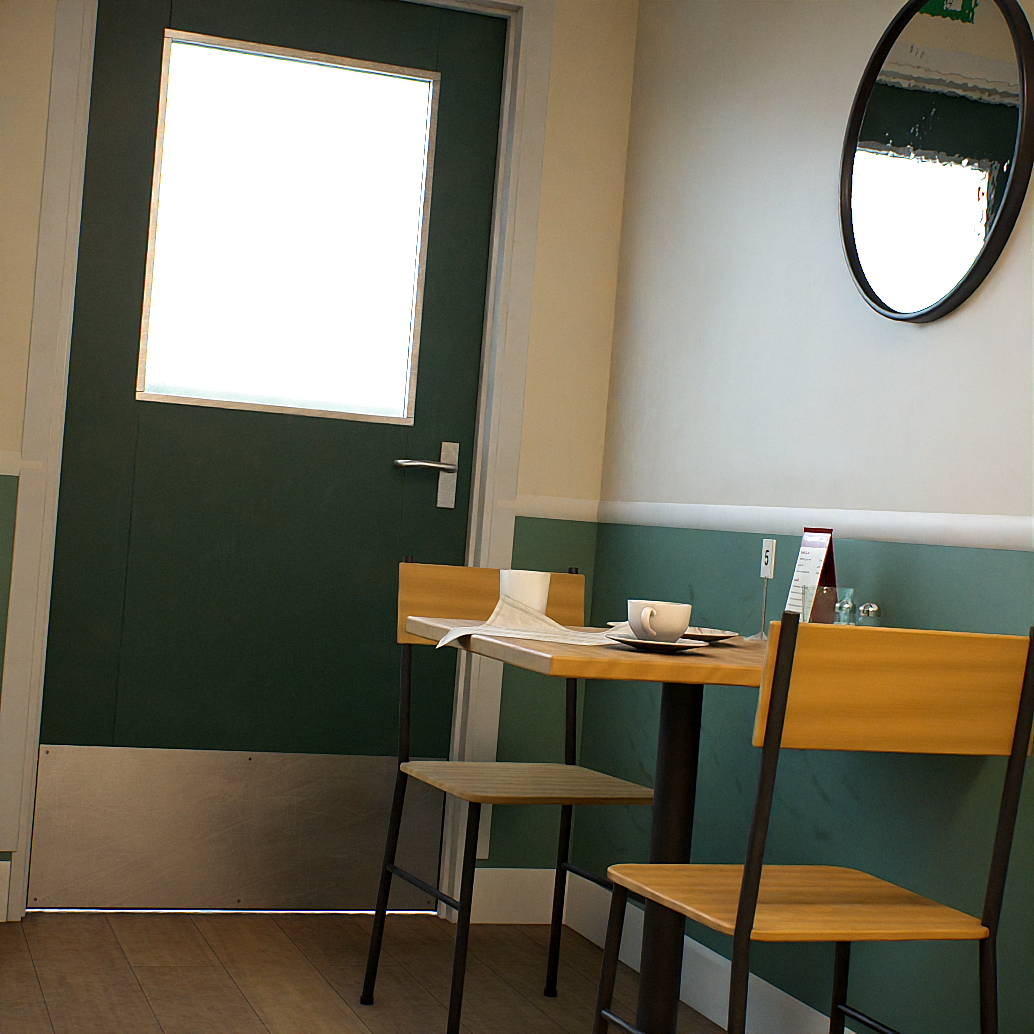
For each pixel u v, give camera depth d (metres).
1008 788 2.243
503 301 4.126
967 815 2.722
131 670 3.952
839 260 3.223
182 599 3.984
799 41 3.434
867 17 3.194
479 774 3.272
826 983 3.075
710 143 3.781
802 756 3.213
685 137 3.906
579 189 4.182
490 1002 3.464
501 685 4.141
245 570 4.028
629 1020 3.414
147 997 3.312
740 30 3.684
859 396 3.120
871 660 2.151
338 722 4.103
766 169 3.525
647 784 3.837
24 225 3.787
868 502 3.064
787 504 3.338
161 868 3.980
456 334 4.173
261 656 4.043
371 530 4.118
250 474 4.027
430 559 4.165
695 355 3.771
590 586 4.212
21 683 3.799
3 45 3.766
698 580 3.675
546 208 4.157
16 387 3.789
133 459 3.944
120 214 3.924
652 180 4.061
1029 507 2.633
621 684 4.010
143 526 3.954
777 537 3.365
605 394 4.214
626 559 4.037
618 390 4.157
